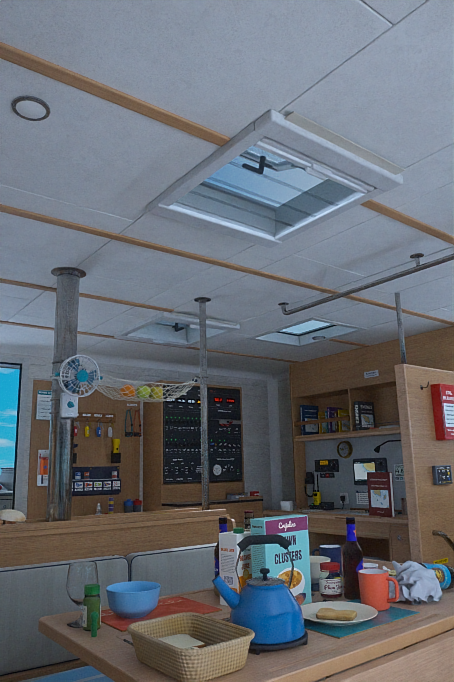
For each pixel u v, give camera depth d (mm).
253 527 1483
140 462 4268
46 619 1390
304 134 1421
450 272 2571
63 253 2238
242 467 4517
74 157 1552
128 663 1060
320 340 3878
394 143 1521
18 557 2004
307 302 2994
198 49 1159
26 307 2953
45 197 1777
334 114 1390
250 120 1408
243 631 1062
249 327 3495
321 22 1092
